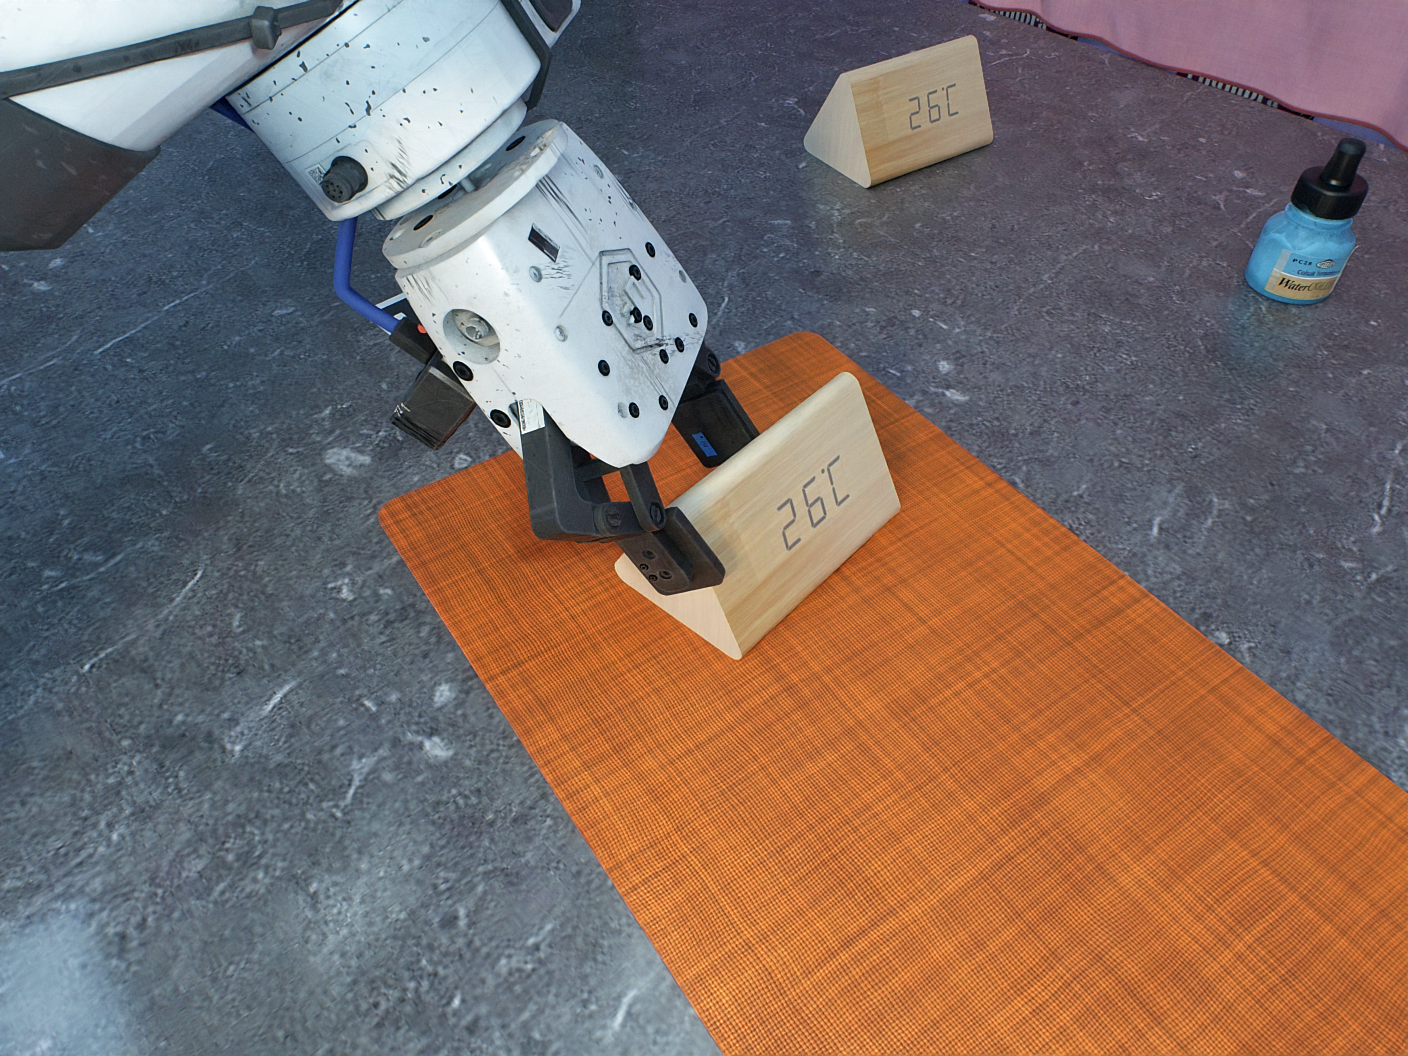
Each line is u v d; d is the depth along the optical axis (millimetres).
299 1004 349
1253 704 432
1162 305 635
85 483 522
